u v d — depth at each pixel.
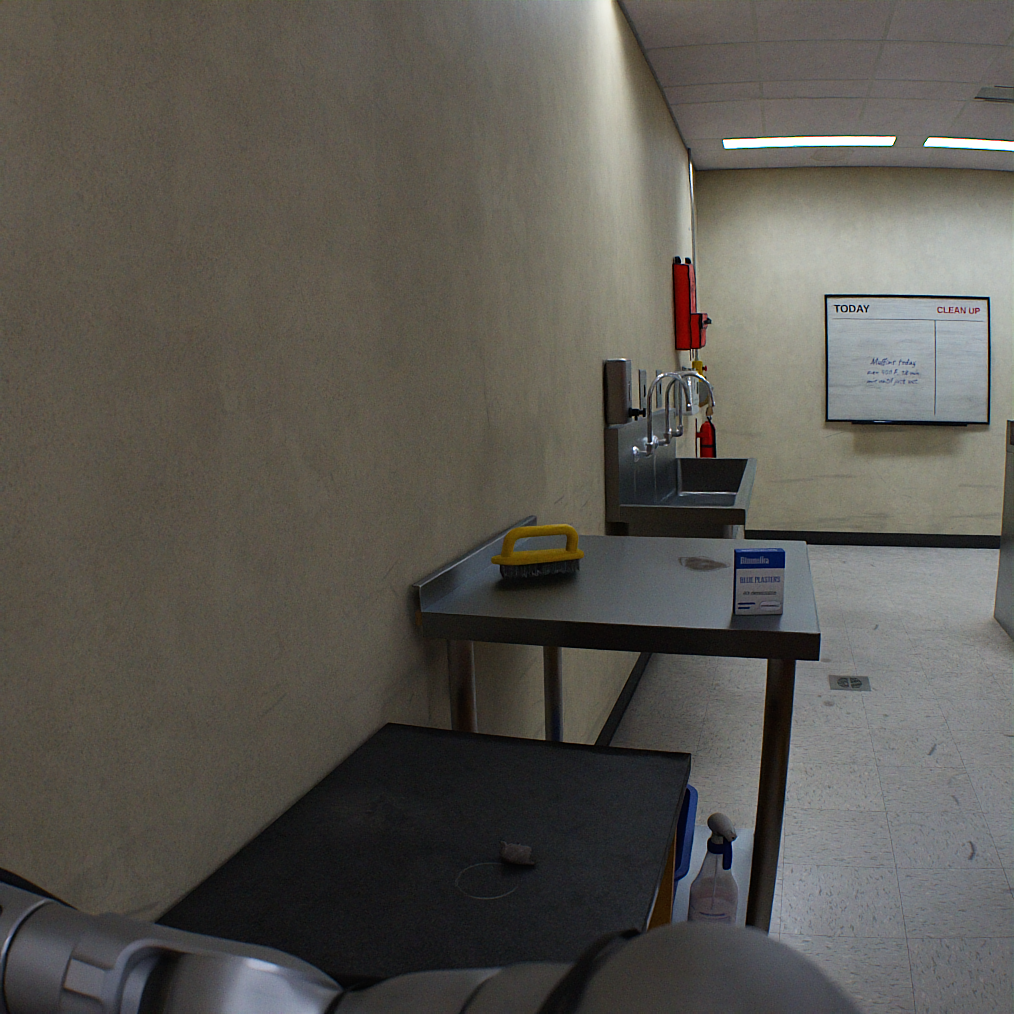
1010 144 4.255
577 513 2.250
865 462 5.593
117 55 0.606
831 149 4.838
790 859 1.995
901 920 1.671
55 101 0.550
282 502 0.907
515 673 1.749
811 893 1.835
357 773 0.988
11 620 0.552
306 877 0.761
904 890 1.786
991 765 2.350
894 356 5.383
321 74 0.929
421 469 1.266
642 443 3.011
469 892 0.737
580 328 2.243
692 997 0.154
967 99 3.570
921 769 2.395
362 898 0.727
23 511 0.563
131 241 0.657
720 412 5.860
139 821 0.679
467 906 0.714
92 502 0.634
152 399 0.699
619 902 0.711
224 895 0.723
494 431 1.584
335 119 0.971
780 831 1.142
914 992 1.417
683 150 4.865
